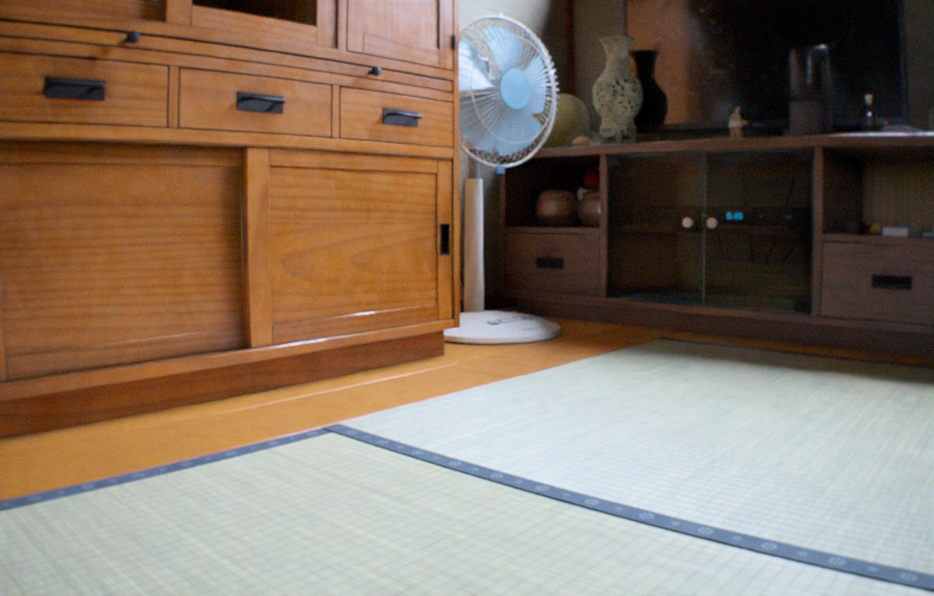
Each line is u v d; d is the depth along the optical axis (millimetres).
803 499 683
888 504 652
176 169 1023
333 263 1229
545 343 1601
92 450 826
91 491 697
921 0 1661
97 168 932
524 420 1000
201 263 1064
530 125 1721
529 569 564
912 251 1348
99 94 899
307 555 584
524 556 588
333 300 1234
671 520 651
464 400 1111
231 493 717
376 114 1269
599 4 2313
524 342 1604
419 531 638
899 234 1410
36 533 586
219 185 1078
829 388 1138
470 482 763
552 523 654
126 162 960
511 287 2040
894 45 1540
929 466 747
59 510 642
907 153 1484
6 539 567
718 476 762
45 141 871
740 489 721
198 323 1066
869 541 576
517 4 2184
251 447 868
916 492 675
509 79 1608
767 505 674
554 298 1947
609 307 1884
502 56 1656
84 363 931
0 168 830
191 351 1056
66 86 863
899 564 528
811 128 1491
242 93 1066
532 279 1990
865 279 1417
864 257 1416
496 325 1630
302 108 1152
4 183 836
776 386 1166
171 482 739
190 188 1042
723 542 599
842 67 1616
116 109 921
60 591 490
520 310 2076
